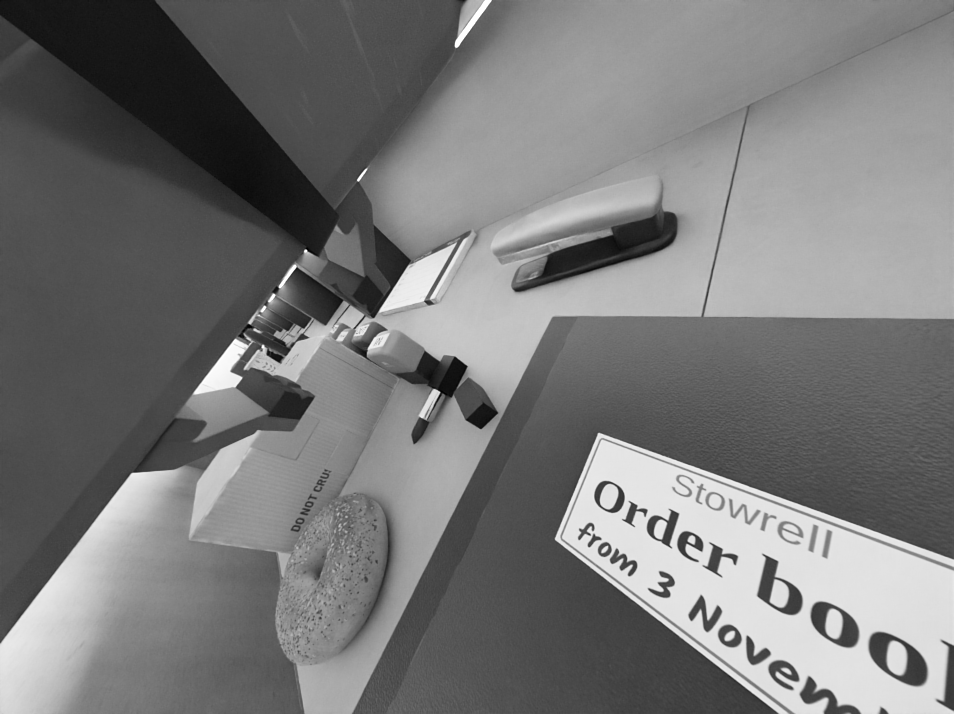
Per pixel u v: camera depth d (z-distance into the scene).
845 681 0.070
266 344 0.791
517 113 0.298
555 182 0.346
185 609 1.283
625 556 0.110
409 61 0.067
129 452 0.053
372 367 0.350
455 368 0.278
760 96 0.216
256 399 0.091
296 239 0.062
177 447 0.067
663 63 0.223
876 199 0.136
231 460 0.290
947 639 0.065
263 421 0.088
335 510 0.232
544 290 0.271
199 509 0.270
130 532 1.535
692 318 0.141
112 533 1.476
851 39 0.179
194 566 1.524
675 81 0.228
